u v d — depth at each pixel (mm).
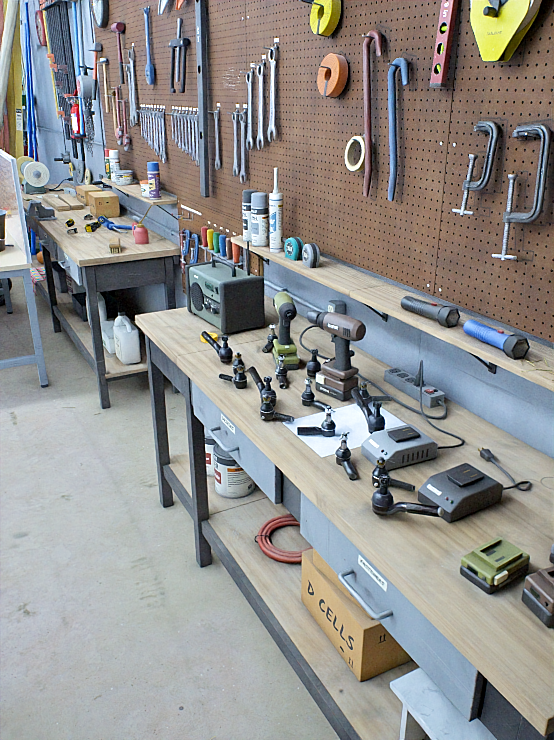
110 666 2170
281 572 2262
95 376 4352
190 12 2994
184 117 3271
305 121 2298
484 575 1180
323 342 2364
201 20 2822
